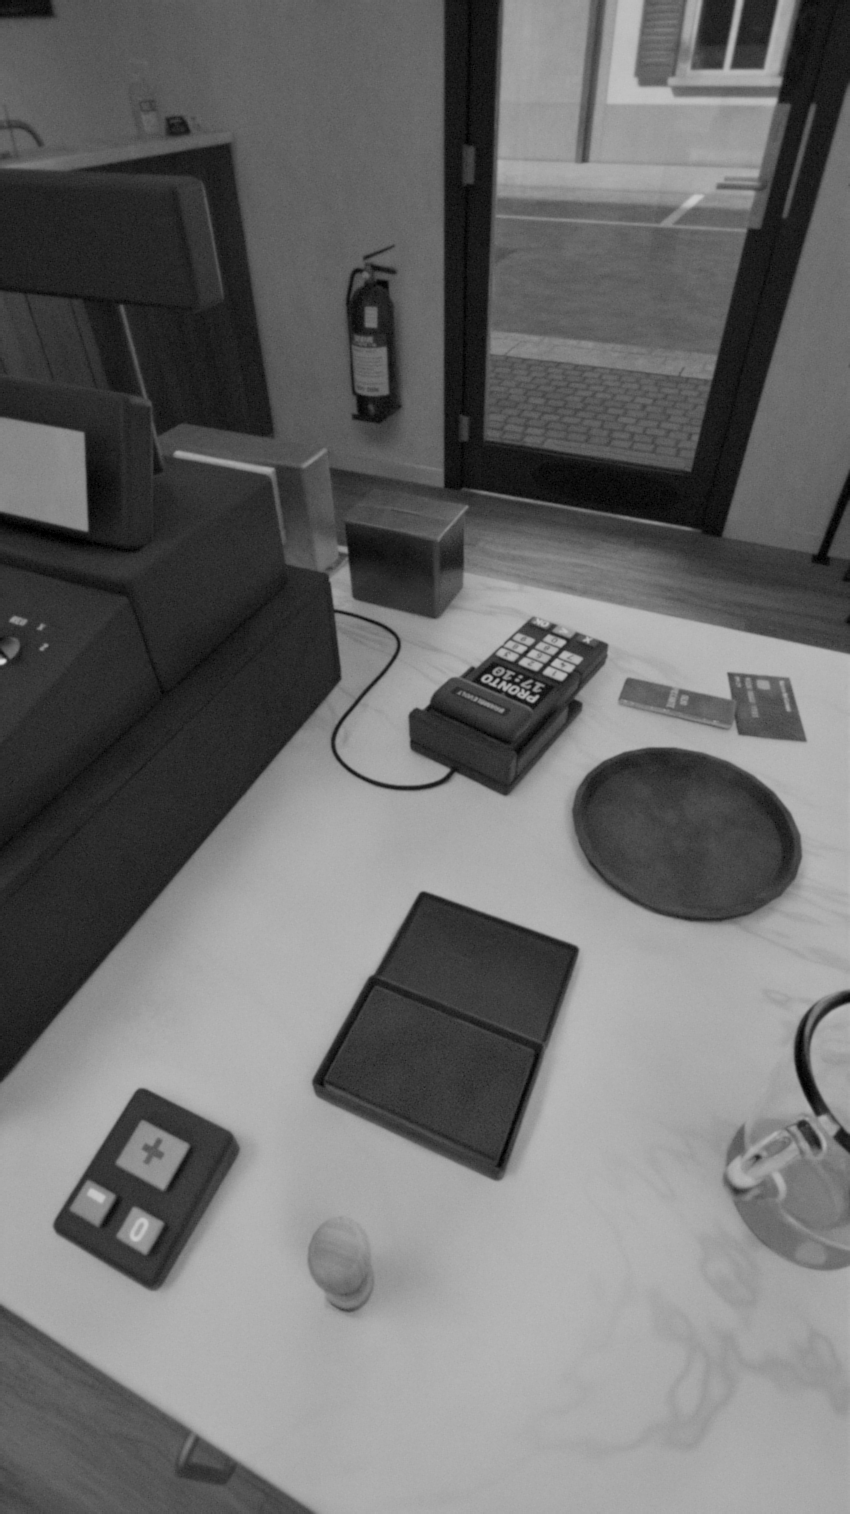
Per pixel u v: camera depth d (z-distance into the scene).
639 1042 0.430
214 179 2.540
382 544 0.712
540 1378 0.323
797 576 2.542
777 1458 0.304
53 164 1.996
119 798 0.439
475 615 0.750
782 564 2.601
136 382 0.486
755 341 2.315
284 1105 0.408
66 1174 0.384
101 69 2.595
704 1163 0.384
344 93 2.349
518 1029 0.434
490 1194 0.375
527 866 0.523
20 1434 0.999
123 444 0.418
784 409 2.412
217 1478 0.601
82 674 0.413
